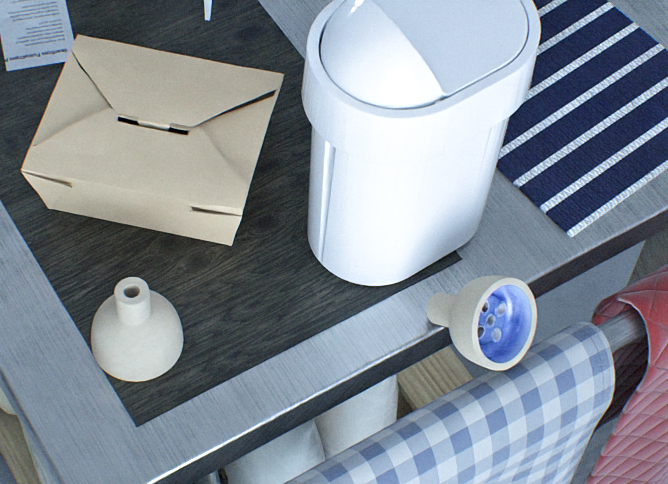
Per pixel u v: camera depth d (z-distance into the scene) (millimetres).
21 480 1919
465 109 962
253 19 1283
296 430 1456
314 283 1128
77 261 1129
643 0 1322
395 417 1760
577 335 1118
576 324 1138
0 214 1151
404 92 939
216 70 1162
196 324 1102
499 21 994
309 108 989
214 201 1086
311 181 1079
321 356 1093
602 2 1313
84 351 1085
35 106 1214
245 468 1567
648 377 1160
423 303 1124
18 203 1157
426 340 1113
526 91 1012
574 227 1169
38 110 1212
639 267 1444
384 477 1049
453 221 1105
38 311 1103
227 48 1262
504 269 1146
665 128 1233
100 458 1036
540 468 1184
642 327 1139
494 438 1089
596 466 1308
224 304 1113
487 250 1156
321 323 1108
